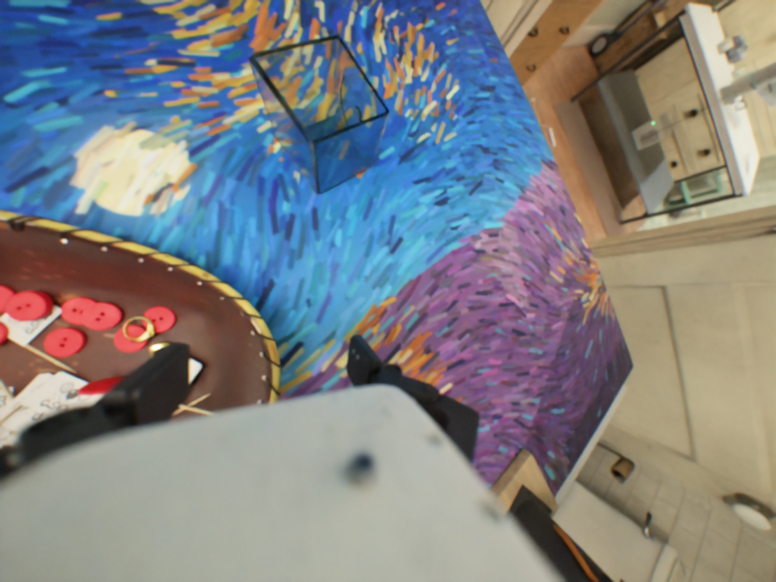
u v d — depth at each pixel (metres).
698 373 0.493
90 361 0.131
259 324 0.135
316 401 0.059
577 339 0.332
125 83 0.148
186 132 0.162
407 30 0.249
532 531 0.214
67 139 0.134
